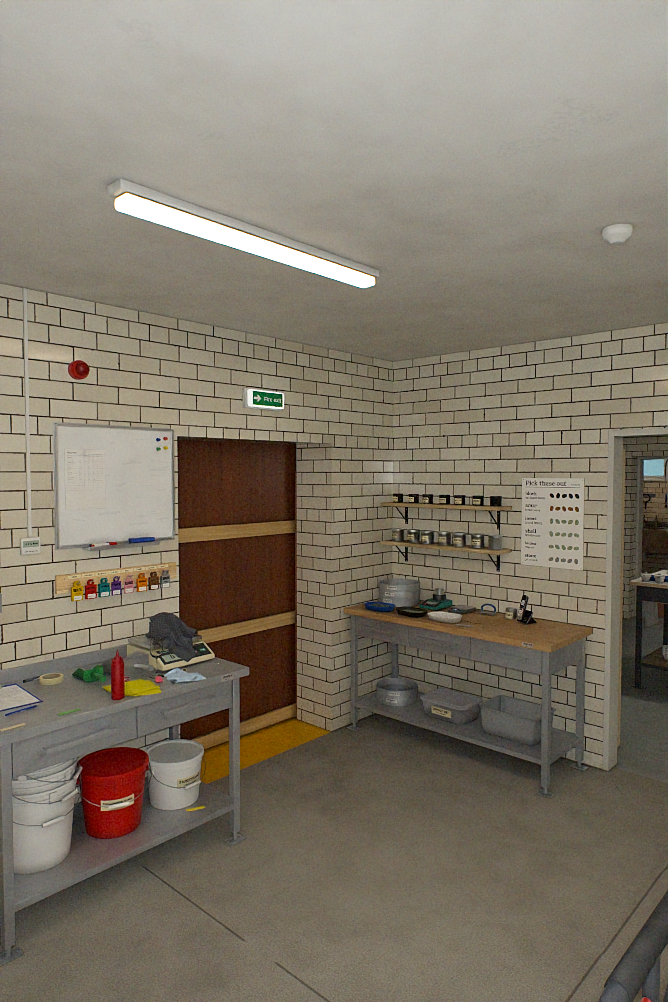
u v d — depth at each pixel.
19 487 3.119
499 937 2.657
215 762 4.261
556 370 4.279
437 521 4.932
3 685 3.034
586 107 1.573
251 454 4.679
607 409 4.069
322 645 4.799
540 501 4.373
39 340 3.167
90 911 2.816
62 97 1.531
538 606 4.414
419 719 4.460
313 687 4.875
